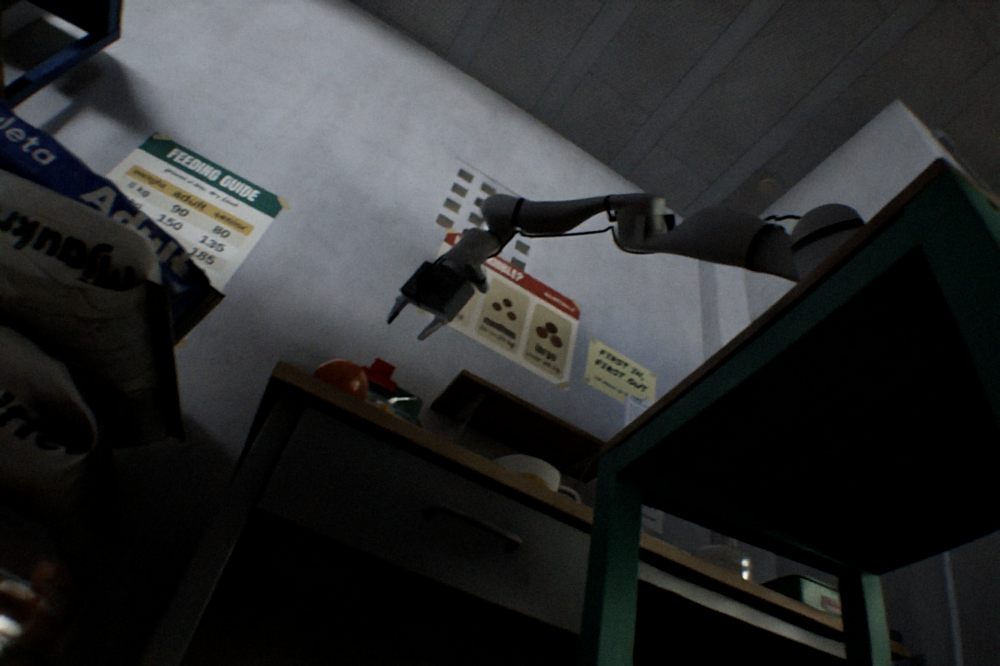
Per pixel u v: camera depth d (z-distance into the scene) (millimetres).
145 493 1054
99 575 941
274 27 2006
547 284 2012
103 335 636
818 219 699
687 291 2478
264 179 1612
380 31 2345
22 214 606
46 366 562
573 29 2275
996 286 262
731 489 647
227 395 1240
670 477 633
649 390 1984
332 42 2133
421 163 2011
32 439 523
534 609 703
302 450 662
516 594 702
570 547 778
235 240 1456
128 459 1068
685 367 2171
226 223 1468
